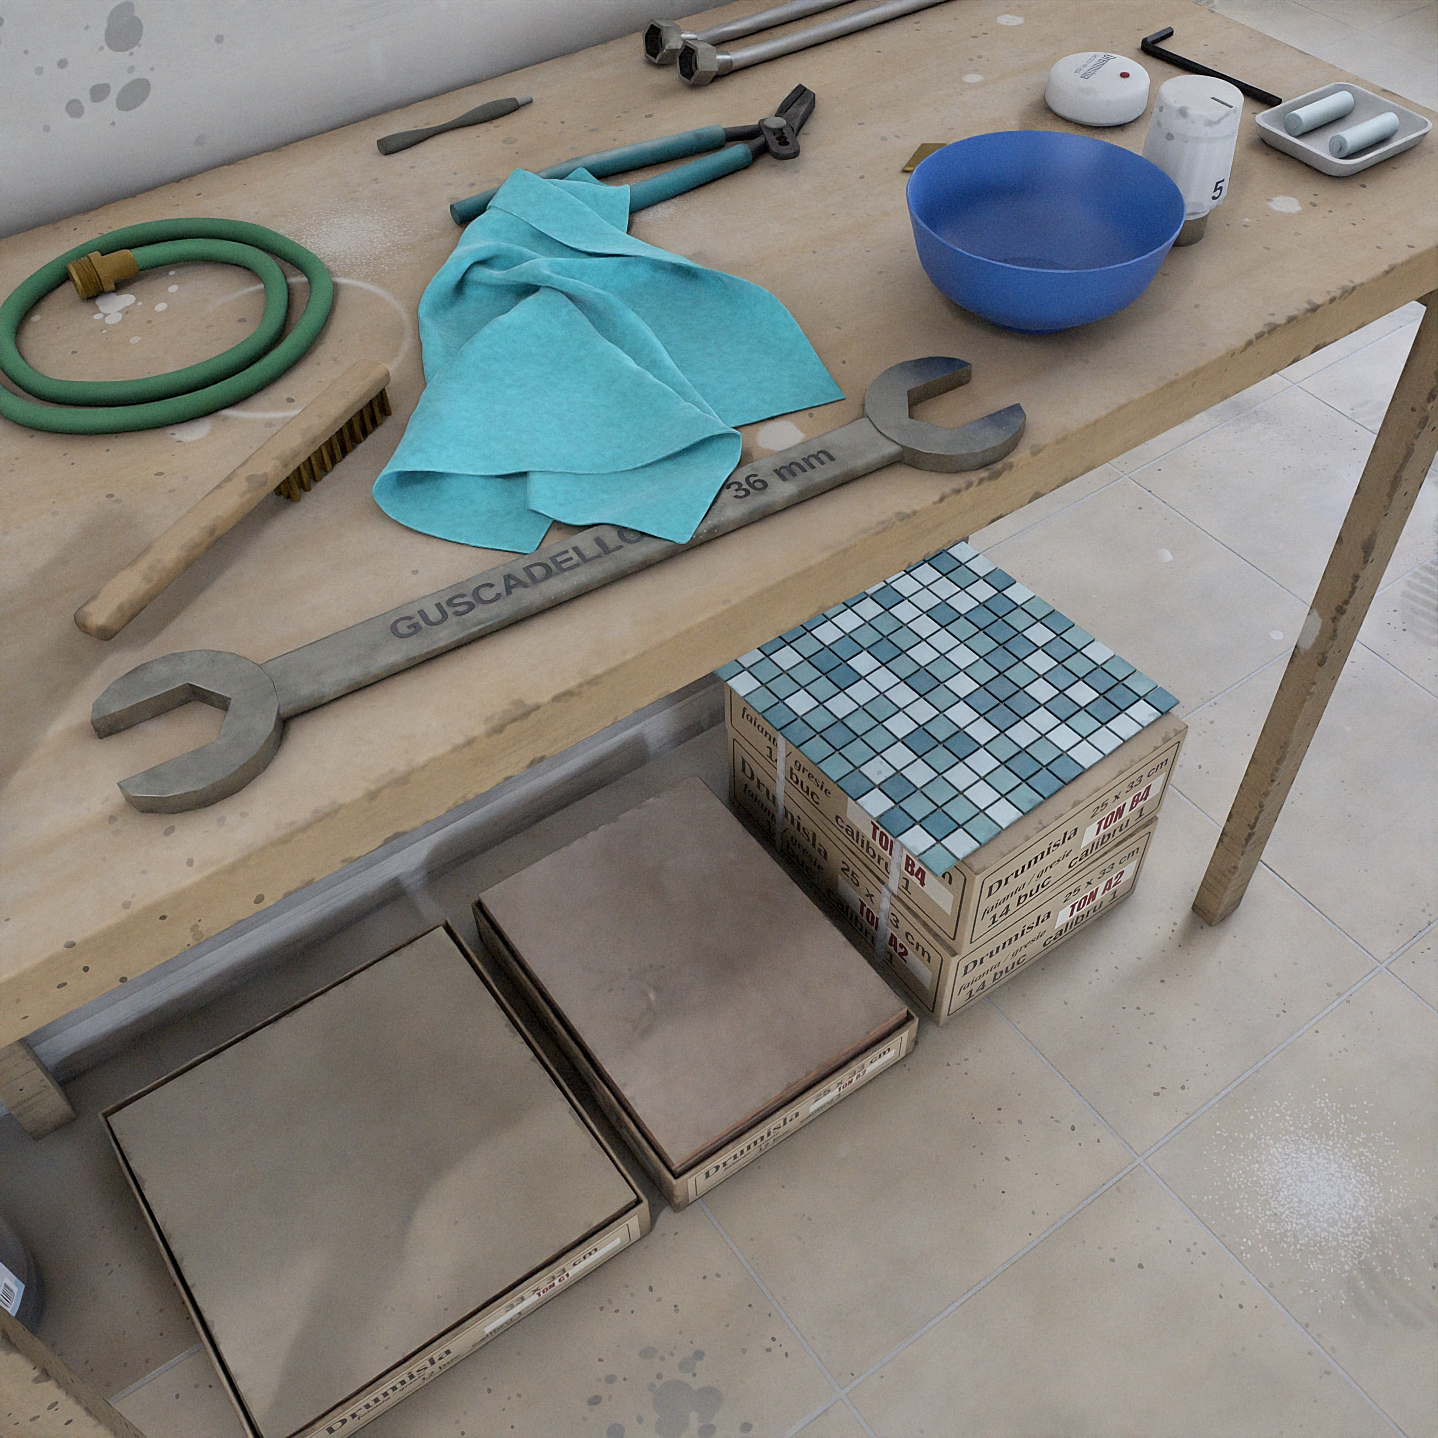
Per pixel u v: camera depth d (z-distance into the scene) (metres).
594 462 0.688
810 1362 1.168
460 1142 1.232
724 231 0.830
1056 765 1.248
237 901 0.559
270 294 0.774
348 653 0.599
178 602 0.636
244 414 0.723
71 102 0.826
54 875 0.540
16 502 0.682
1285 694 1.201
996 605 1.378
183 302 0.791
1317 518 1.831
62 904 0.531
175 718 0.591
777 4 1.032
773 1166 1.279
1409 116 0.889
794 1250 1.229
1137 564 1.780
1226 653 1.679
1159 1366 1.161
